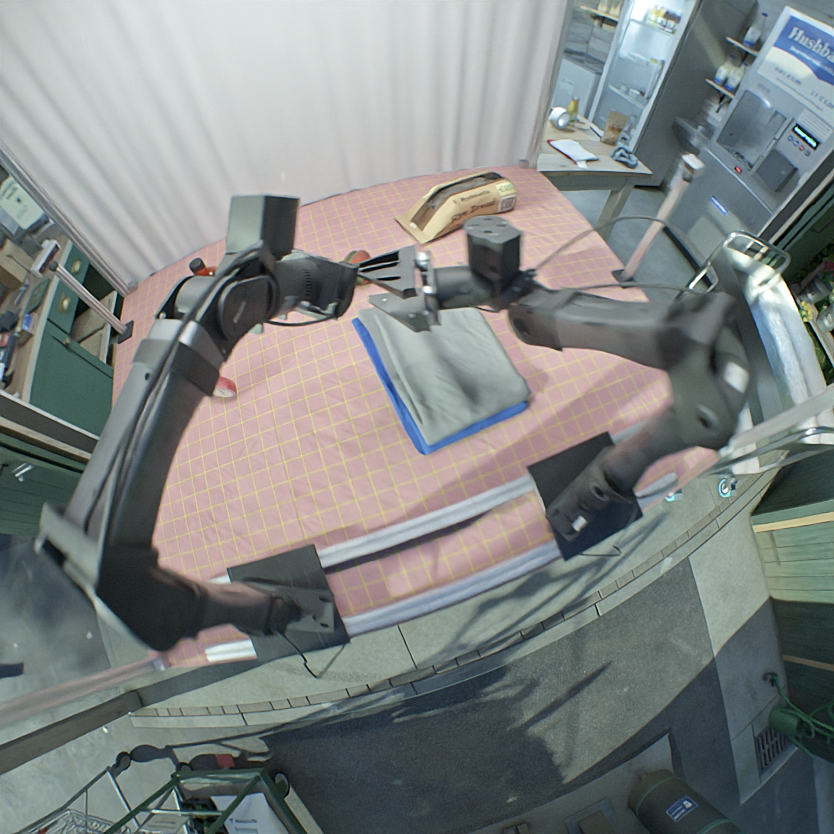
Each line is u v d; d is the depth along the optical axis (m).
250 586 0.419
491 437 0.676
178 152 0.554
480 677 1.242
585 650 1.268
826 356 1.730
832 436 0.777
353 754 1.089
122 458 0.121
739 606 1.272
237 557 0.591
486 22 0.482
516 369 0.702
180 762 0.928
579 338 0.352
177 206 0.691
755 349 0.902
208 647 0.498
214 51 0.372
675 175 2.149
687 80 1.261
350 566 0.595
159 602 0.183
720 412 0.225
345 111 0.659
